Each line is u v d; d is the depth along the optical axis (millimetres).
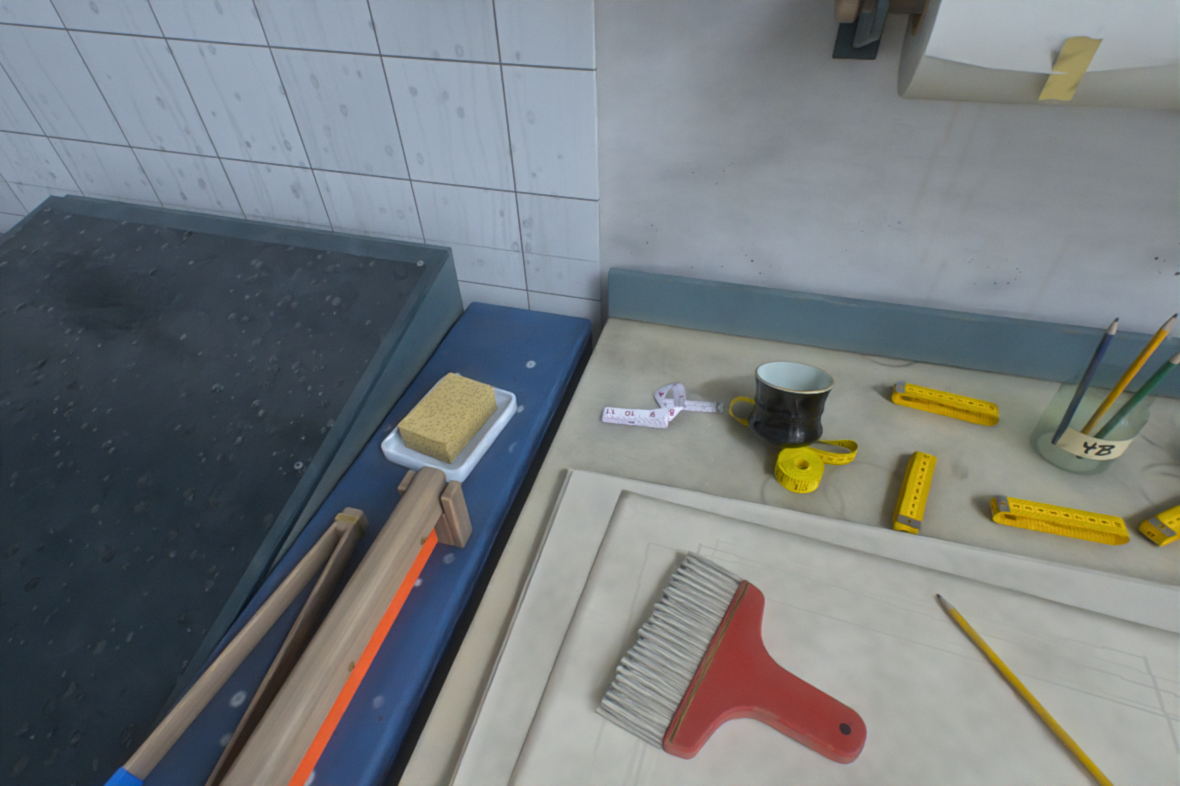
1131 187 644
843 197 724
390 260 827
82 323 804
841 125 675
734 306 805
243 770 396
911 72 476
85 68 885
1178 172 626
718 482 656
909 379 763
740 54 658
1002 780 441
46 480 672
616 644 514
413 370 805
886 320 760
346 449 694
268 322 780
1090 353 720
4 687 553
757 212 762
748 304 797
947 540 600
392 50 745
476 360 811
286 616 561
